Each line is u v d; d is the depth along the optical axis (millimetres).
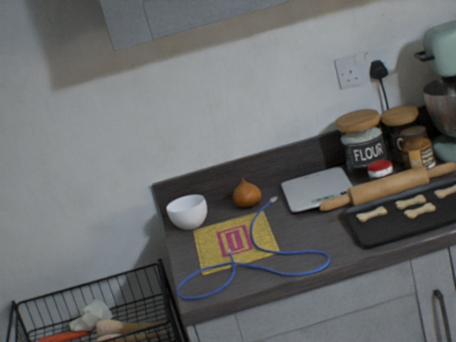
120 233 2710
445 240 2165
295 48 2624
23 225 2663
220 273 2266
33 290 2724
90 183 2654
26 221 2660
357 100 2693
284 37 2611
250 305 2143
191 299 2176
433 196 2357
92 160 2636
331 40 2631
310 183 2605
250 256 2303
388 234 2225
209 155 2679
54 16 2506
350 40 2639
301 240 2324
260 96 2650
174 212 2529
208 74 2611
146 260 2745
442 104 2461
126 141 2634
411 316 2247
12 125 2575
